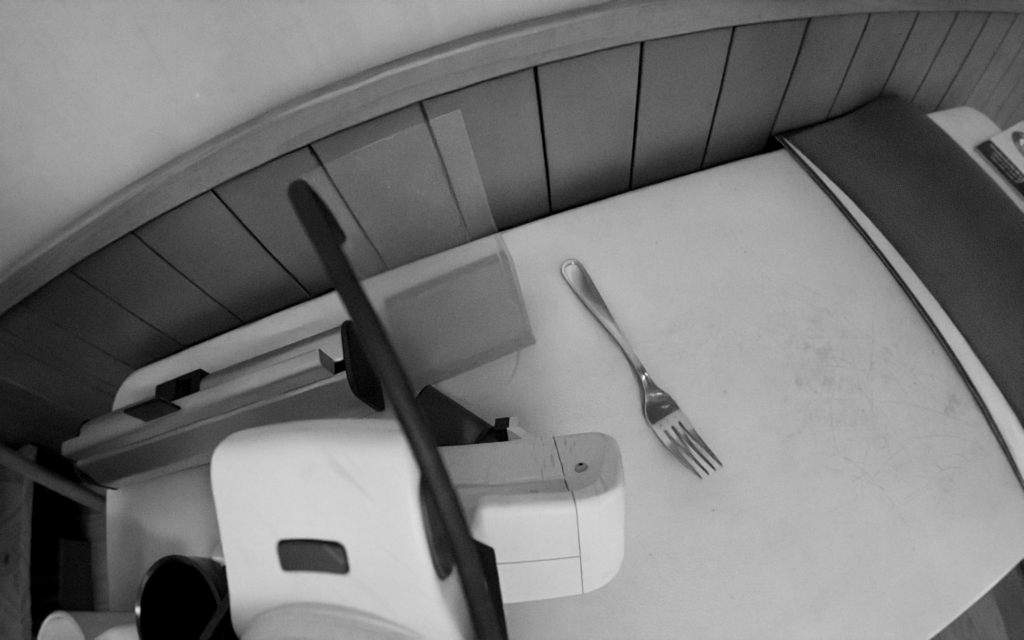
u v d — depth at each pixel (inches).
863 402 11.40
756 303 13.47
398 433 4.35
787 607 9.33
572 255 15.28
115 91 8.41
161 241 12.53
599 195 17.67
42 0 5.76
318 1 8.85
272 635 3.65
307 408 12.13
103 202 10.55
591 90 13.15
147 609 8.10
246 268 15.02
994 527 8.65
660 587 10.22
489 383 13.58
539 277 15.06
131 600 11.34
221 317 16.75
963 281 12.17
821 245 14.07
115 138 9.40
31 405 16.63
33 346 13.63
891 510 9.82
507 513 6.45
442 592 4.11
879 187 14.57
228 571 4.15
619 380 13.03
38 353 14.05
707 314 13.56
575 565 6.67
